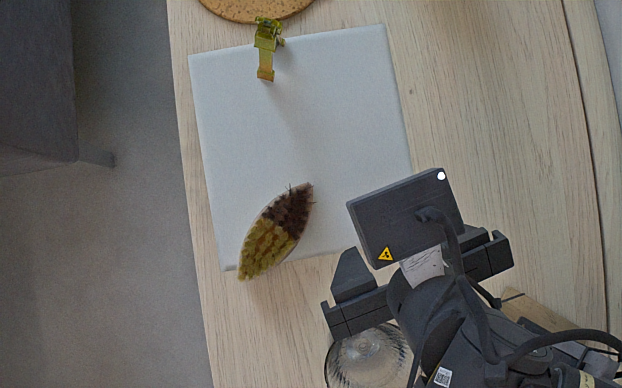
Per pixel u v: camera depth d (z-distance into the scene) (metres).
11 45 0.883
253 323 0.734
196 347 1.473
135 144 1.494
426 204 0.403
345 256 0.538
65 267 1.482
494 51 0.746
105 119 1.497
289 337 0.733
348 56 0.746
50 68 1.050
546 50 0.746
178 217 1.487
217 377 0.731
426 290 0.406
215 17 0.749
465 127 0.742
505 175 0.739
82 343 1.473
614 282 0.733
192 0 0.751
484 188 0.739
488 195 0.739
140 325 1.475
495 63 0.745
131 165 1.492
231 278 0.736
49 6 1.059
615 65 0.728
